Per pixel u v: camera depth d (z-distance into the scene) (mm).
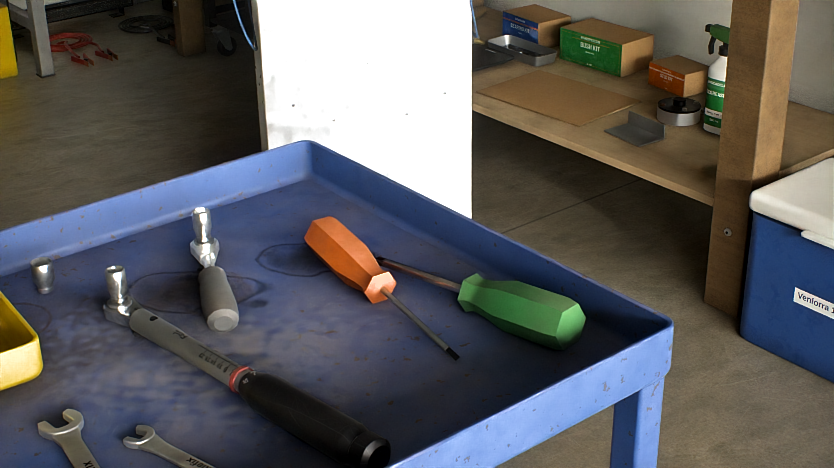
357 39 2552
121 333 876
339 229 950
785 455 2106
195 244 974
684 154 2709
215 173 1061
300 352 849
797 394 2275
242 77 3975
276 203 1073
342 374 823
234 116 3652
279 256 981
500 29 3586
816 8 2911
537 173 3228
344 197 1081
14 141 3503
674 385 2311
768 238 2325
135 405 793
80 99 3815
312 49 2543
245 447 750
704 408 2240
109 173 3278
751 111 2344
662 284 2669
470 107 2666
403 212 1024
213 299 876
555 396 746
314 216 1047
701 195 2522
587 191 3120
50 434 757
